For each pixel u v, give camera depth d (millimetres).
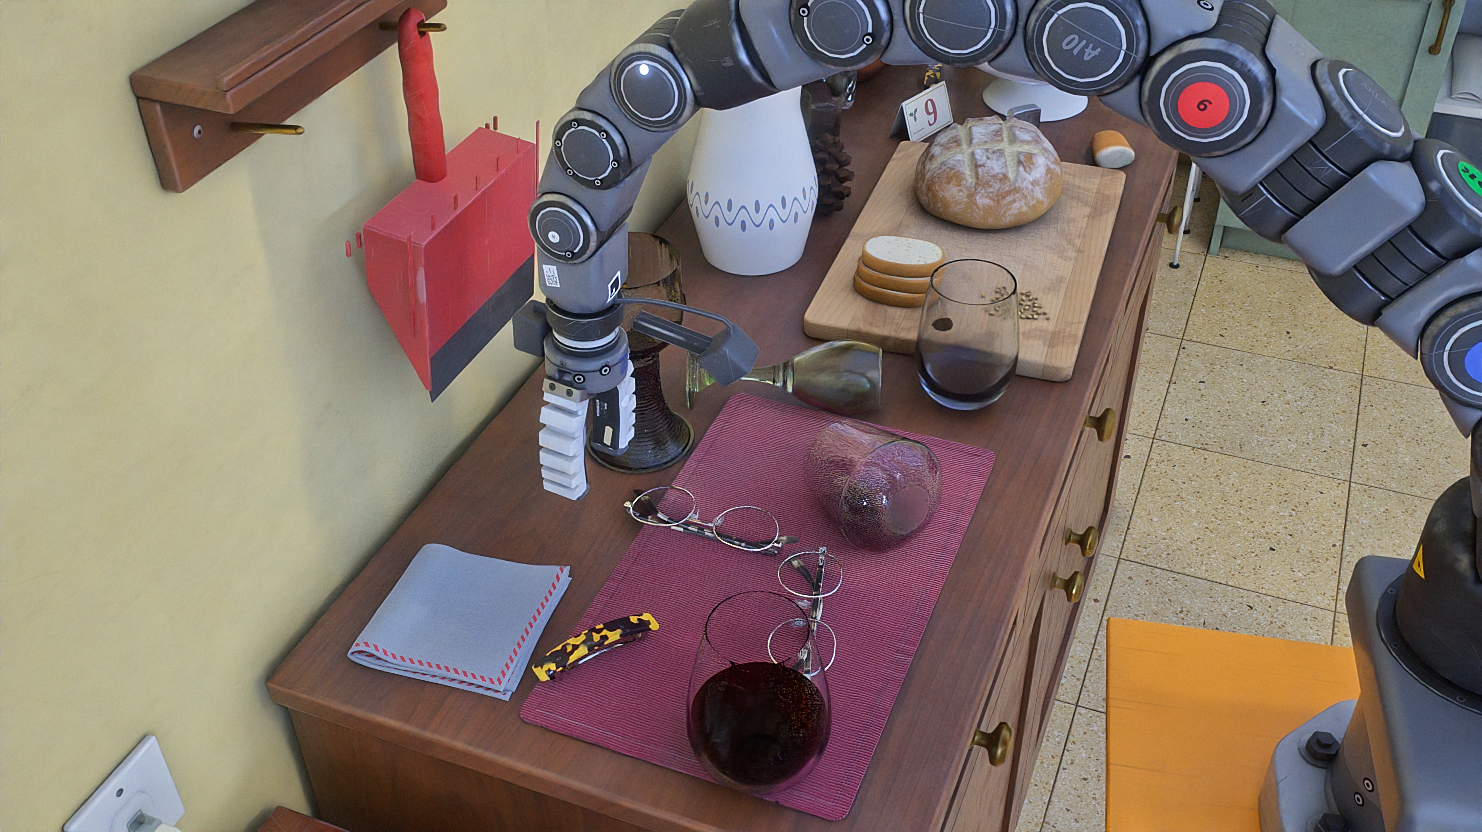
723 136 1360
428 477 1214
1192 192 3078
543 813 1017
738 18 684
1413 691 718
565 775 959
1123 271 1435
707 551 1124
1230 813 884
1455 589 694
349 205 1025
